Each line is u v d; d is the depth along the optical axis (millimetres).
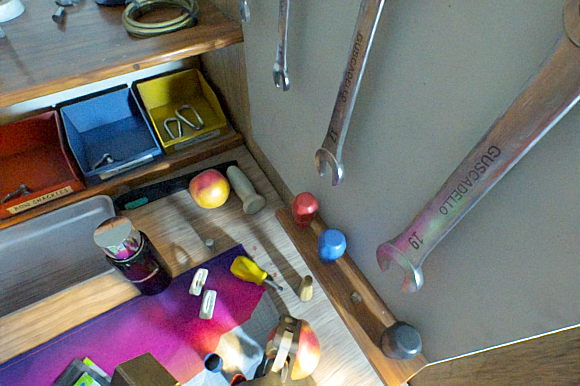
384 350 317
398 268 300
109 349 423
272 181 603
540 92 118
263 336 437
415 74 190
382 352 321
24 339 430
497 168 143
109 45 403
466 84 164
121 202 541
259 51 385
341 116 236
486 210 184
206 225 546
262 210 567
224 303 463
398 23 186
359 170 290
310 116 334
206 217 556
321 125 320
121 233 364
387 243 244
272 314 455
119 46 381
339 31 236
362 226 330
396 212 265
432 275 256
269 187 600
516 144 132
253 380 272
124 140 664
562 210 147
